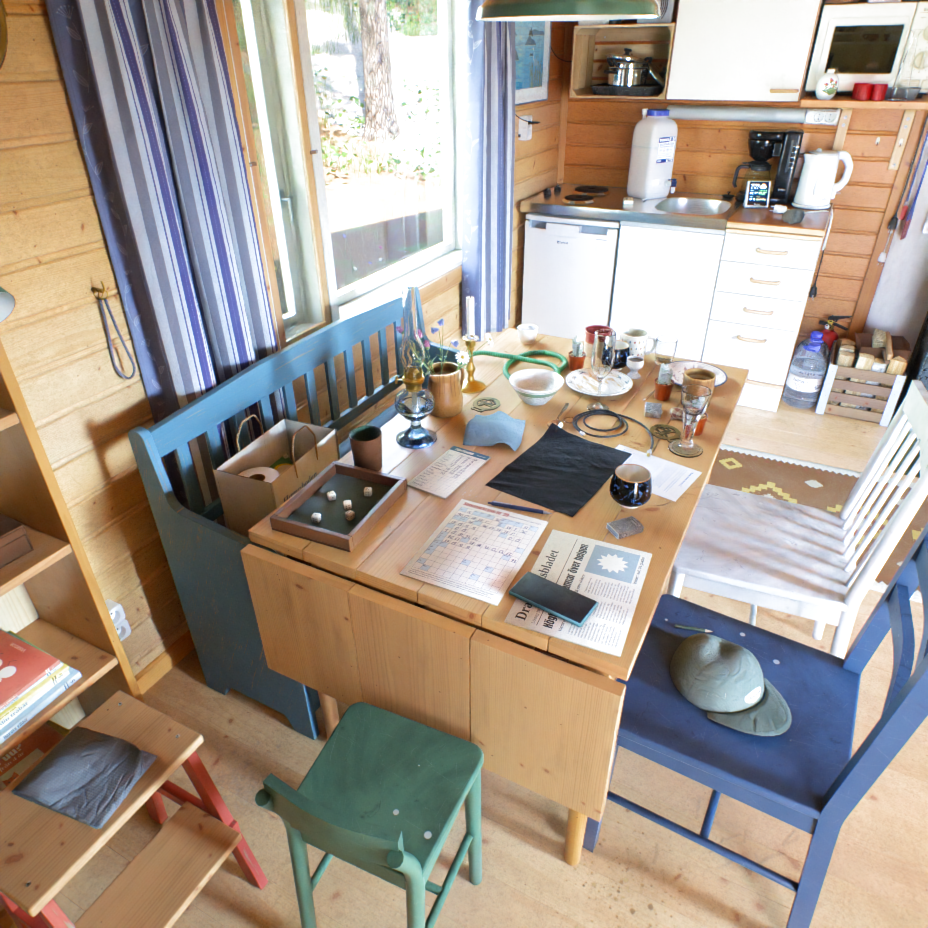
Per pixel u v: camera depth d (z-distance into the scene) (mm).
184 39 1473
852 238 3340
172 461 1843
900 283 3338
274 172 2103
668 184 3410
